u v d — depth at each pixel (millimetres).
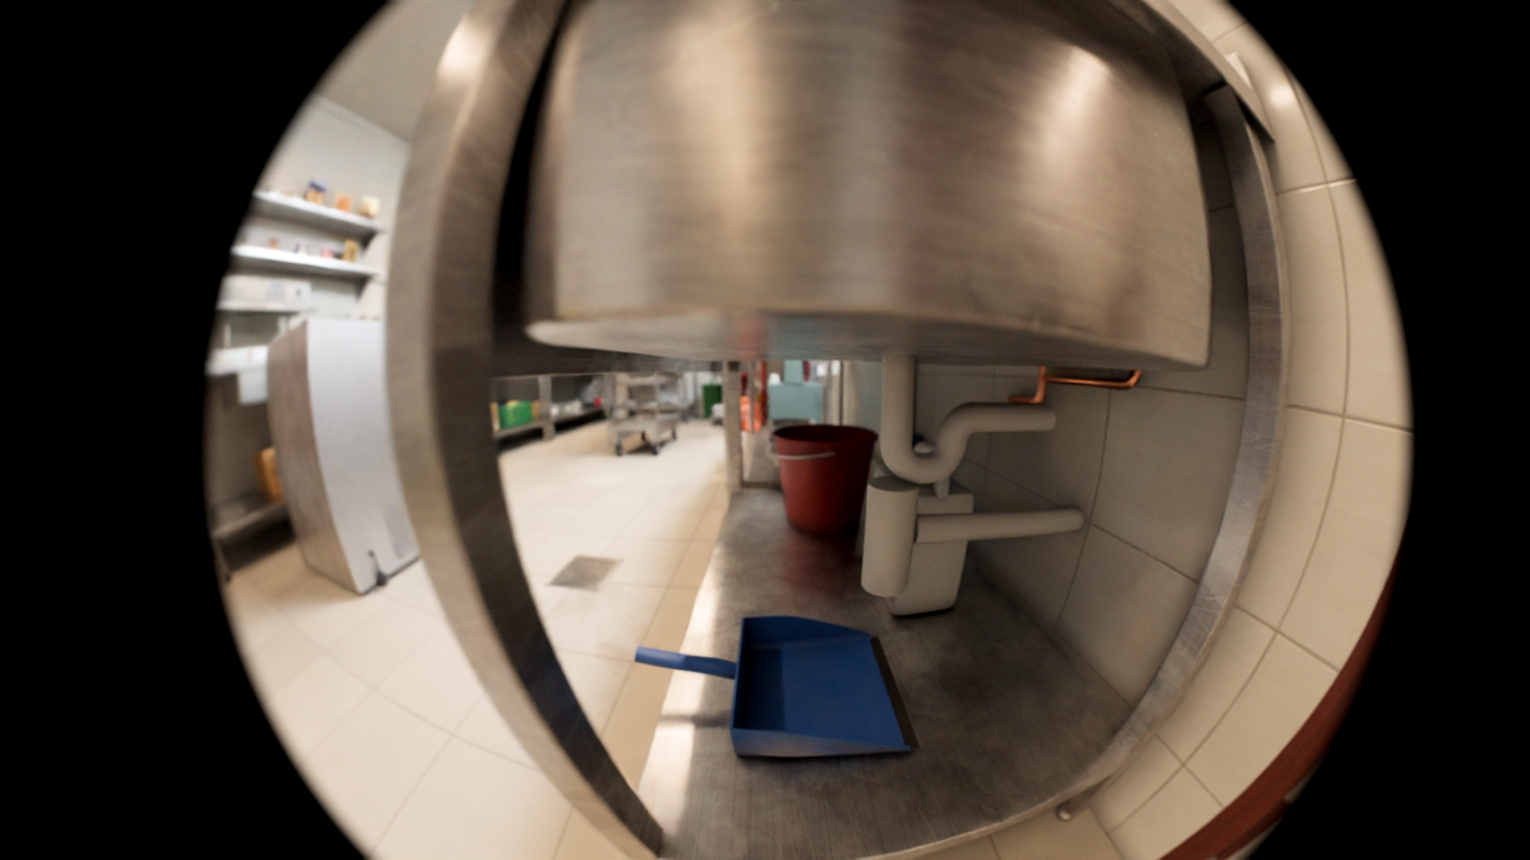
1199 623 171
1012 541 589
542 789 281
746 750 276
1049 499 492
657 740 288
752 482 1209
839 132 101
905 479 380
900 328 150
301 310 528
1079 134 102
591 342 171
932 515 403
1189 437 243
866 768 269
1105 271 120
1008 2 78
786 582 641
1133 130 100
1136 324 128
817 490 815
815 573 674
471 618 93
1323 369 84
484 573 98
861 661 433
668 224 106
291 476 367
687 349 275
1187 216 113
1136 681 260
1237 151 89
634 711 487
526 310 114
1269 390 124
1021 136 103
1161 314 128
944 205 111
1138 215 113
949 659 423
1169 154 103
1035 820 256
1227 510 164
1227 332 183
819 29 86
